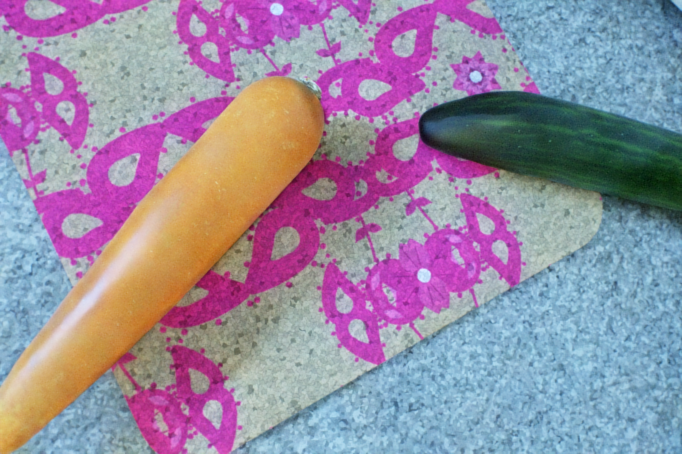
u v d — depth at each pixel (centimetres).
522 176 28.2
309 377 24.9
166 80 26.8
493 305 27.0
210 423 24.0
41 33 26.5
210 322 24.9
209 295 25.1
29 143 25.4
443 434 25.5
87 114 26.0
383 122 27.8
